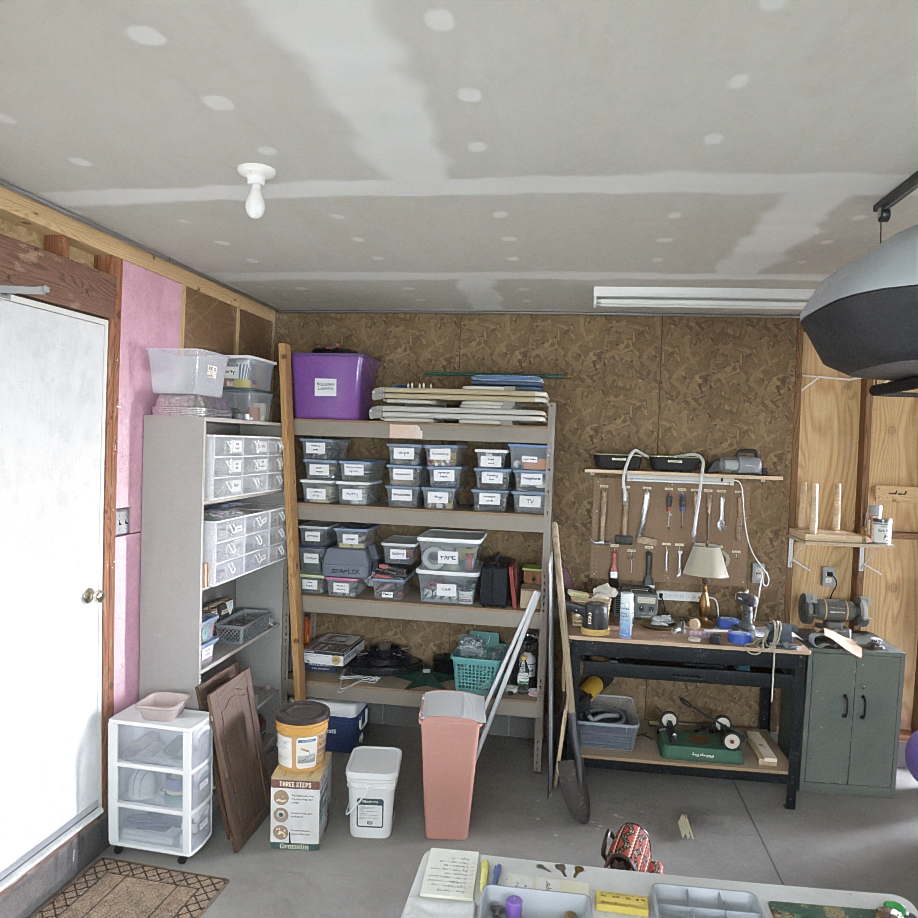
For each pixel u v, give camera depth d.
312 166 2.148
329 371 4.167
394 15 1.353
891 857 3.183
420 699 4.085
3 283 2.400
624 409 4.358
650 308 4.162
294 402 4.223
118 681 3.140
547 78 1.575
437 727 3.225
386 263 3.327
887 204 2.194
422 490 4.237
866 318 1.673
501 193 2.332
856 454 4.238
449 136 1.904
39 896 2.646
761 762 3.707
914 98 1.566
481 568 4.029
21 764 2.553
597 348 4.375
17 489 2.507
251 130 1.899
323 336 4.637
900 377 2.032
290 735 3.171
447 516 4.042
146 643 3.276
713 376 4.274
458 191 2.328
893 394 2.240
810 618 4.001
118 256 3.023
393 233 2.835
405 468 4.123
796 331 4.196
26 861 2.575
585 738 3.892
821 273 3.175
